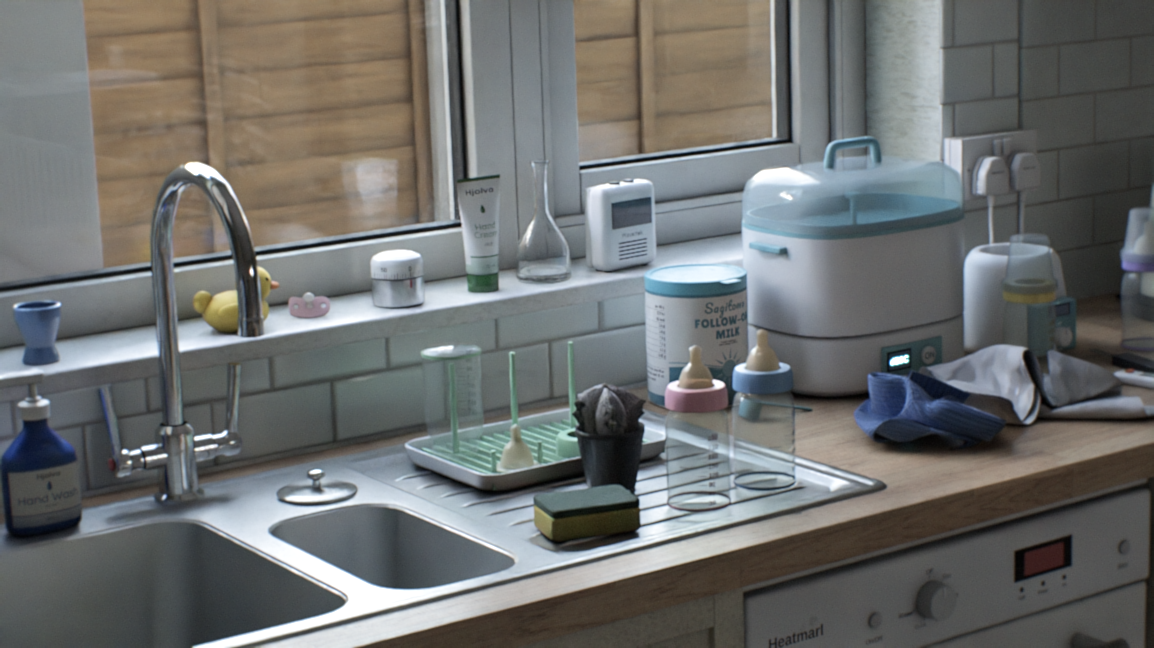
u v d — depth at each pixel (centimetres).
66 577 225.5
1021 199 309.3
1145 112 328.6
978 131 310.2
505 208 285.8
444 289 275.1
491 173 283.8
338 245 274.3
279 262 268.4
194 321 261.0
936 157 308.1
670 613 213.5
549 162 288.6
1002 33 310.1
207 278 263.2
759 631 220.9
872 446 249.6
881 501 228.4
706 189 306.1
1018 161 306.9
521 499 235.2
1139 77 326.8
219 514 231.4
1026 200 317.0
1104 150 324.8
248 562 220.8
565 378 275.9
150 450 234.2
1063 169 320.4
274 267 268.1
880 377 255.4
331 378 257.1
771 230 271.2
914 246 271.2
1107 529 248.5
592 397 234.9
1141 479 251.8
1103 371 264.8
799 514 225.0
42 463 225.0
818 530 220.1
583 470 242.8
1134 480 246.3
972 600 237.7
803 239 267.4
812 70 313.8
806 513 225.2
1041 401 259.7
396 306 264.0
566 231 291.8
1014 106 313.5
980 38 307.8
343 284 273.9
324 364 256.1
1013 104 313.4
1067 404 261.0
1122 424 255.1
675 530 220.3
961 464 241.0
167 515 231.7
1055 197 320.3
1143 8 325.1
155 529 230.4
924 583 233.2
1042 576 243.5
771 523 222.3
